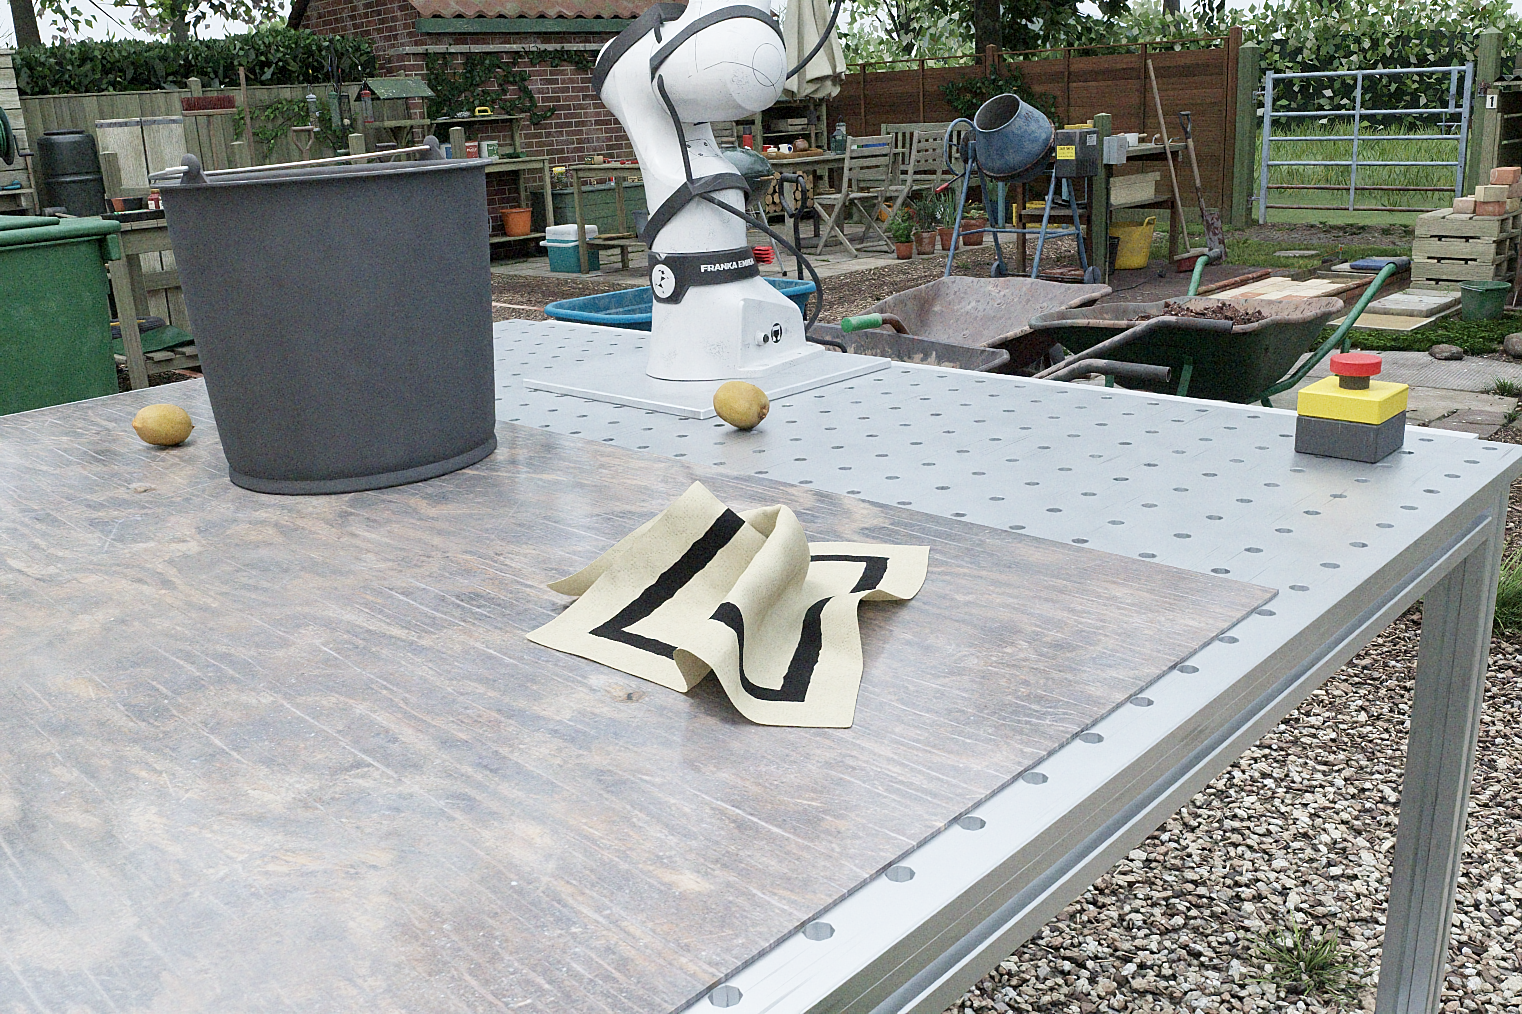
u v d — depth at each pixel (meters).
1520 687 2.439
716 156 1.438
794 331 1.529
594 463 1.155
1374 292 3.827
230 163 9.431
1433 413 4.453
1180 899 1.864
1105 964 1.746
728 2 1.338
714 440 1.224
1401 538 0.866
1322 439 1.061
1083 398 1.310
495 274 10.002
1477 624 1.073
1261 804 2.118
